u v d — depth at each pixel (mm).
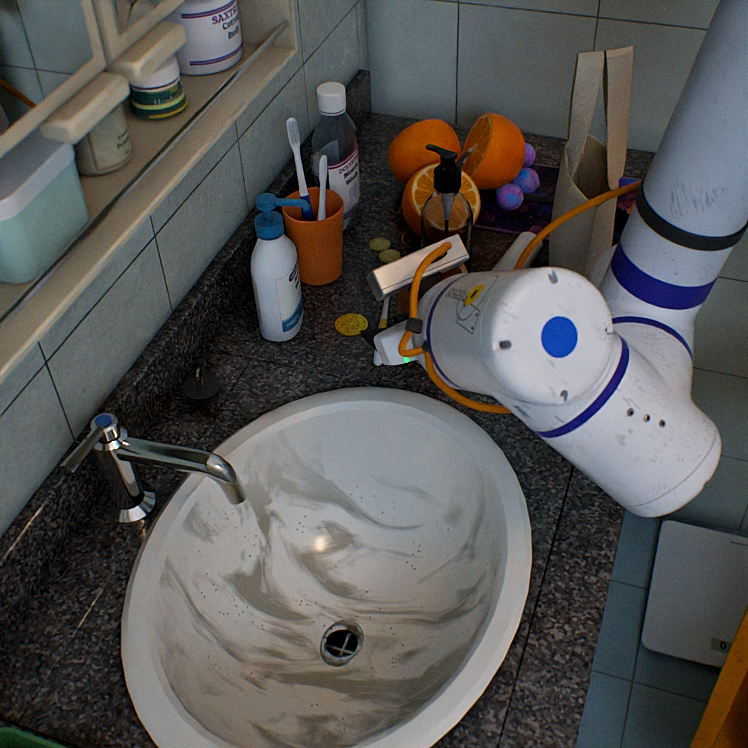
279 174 1260
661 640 1723
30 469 870
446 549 1013
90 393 940
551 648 825
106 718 794
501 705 789
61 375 887
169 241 1027
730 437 1765
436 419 1011
